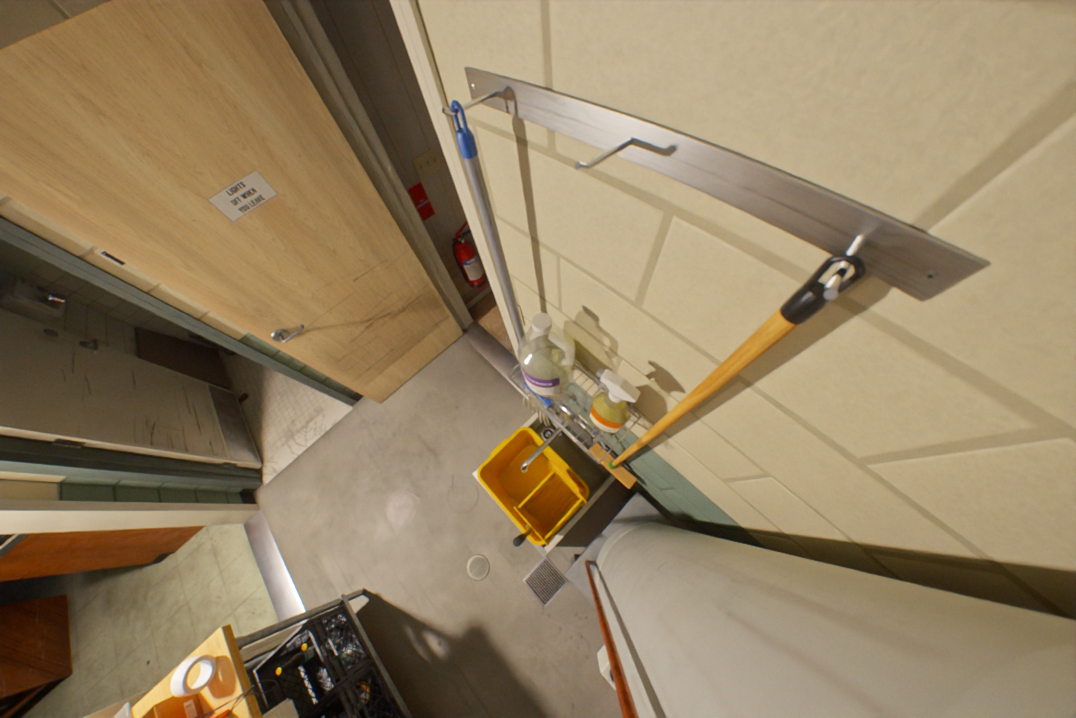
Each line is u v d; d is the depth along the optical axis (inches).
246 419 92.66
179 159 31.65
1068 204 5.23
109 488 52.06
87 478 48.84
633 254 17.04
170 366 85.42
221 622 67.16
